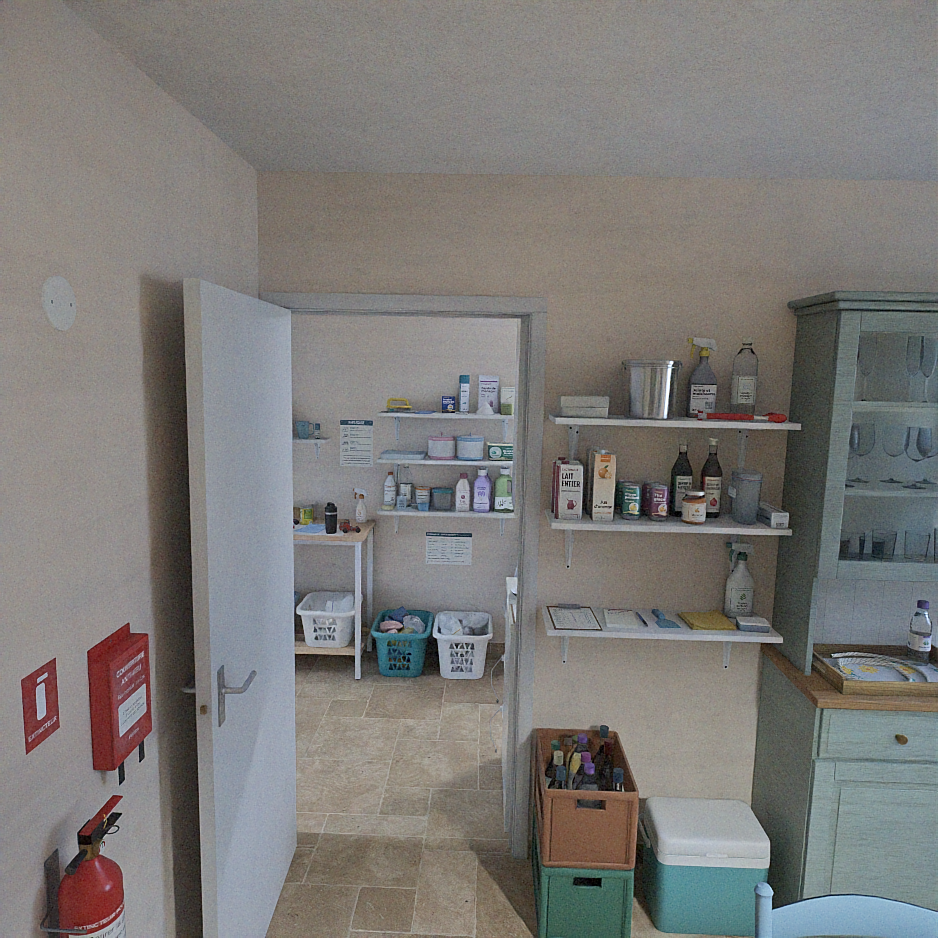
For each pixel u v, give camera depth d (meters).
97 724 1.481
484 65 1.557
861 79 1.587
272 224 2.459
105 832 1.357
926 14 1.299
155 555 1.756
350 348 4.482
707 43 1.431
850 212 2.400
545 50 1.478
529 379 2.505
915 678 2.285
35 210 1.260
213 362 1.730
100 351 1.483
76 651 1.423
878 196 2.391
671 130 1.945
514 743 2.735
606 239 2.434
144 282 1.664
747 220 2.413
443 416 4.281
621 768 2.498
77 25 1.372
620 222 2.426
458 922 2.417
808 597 2.303
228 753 1.908
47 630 1.326
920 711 2.146
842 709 2.169
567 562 2.584
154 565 1.752
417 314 2.529
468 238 2.447
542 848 2.288
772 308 2.449
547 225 2.434
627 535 2.570
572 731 2.640
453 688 4.192
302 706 3.929
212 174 2.052
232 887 1.967
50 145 1.298
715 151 2.118
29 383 1.256
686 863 2.345
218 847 1.842
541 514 2.568
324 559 4.670
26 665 1.267
